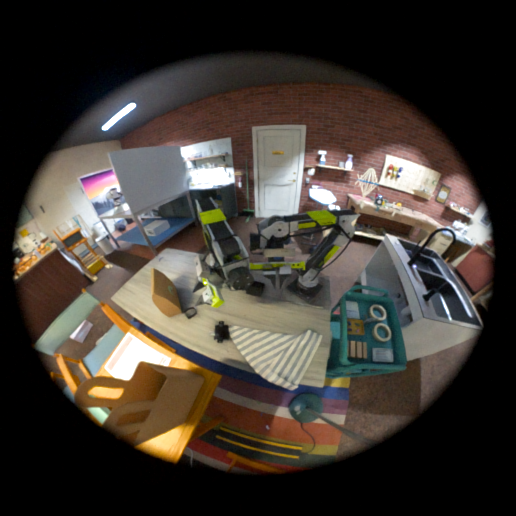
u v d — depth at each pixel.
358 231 2.248
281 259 0.454
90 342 0.939
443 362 0.584
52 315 1.004
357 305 0.657
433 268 0.818
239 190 2.892
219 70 0.761
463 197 1.084
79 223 2.162
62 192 1.634
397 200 1.883
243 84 1.167
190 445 0.416
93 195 1.718
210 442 0.456
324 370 0.399
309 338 0.497
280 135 1.850
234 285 0.359
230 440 0.478
